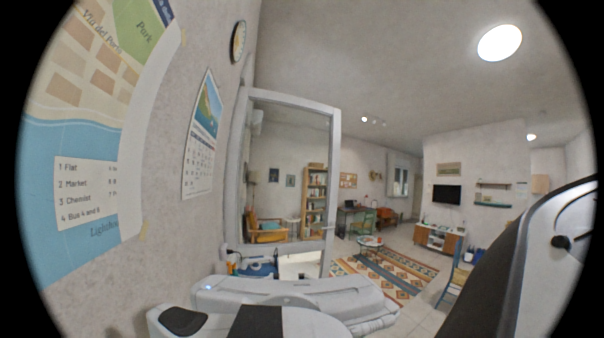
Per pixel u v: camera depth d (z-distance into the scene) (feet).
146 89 0.411
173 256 0.787
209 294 0.253
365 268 6.448
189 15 0.431
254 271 2.154
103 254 0.191
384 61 3.637
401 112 6.894
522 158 2.490
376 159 14.019
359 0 1.703
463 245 5.249
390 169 14.120
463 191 6.306
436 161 8.481
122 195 0.359
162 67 0.466
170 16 0.297
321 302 0.313
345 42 3.192
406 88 4.745
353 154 12.904
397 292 4.223
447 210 7.326
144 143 0.510
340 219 12.412
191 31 0.554
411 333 2.138
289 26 2.729
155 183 0.652
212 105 1.501
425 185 9.361
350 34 2.848
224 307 0.241
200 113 1.213
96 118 0.170
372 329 0.212
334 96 6.552
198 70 0.917
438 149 8.290
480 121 4.633
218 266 2.082
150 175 0.596
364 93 5.896
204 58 0.933
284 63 4.384
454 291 3.116
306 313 0.181
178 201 0.977
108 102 0.206
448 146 7.464
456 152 6.871
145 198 0.546
